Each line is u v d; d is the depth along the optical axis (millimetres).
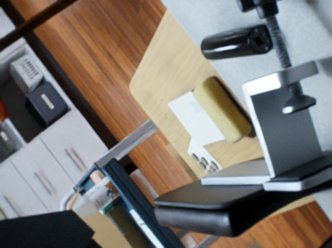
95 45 3703
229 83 894
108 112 4289
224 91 1120
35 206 4241
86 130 4408
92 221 2250
